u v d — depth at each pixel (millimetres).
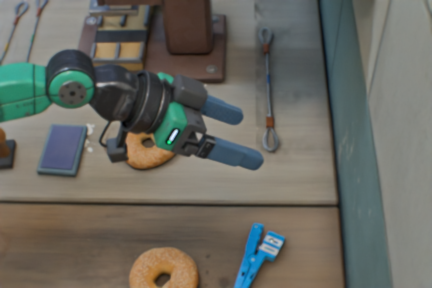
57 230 883
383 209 621
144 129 567
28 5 1164
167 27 997
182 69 1030
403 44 542
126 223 886
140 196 911
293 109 994
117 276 839
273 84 1025
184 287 798
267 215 885
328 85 1041
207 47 1029
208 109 644
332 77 993
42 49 1094
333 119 982
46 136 981
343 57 880
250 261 829
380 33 636
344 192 869
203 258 850
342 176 888
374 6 664
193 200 905
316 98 1005
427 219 467
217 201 904
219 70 1026
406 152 533
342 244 880
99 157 954
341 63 899
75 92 532
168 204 911
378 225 643
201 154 577
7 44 1099
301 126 974
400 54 553
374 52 667
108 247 865
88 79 532
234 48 1076
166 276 837
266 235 867
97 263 851
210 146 574
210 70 1023
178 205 912
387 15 603
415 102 504
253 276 817
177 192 913
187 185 919
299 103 1000
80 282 836
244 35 1093
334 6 965
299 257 846
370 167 689
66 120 998
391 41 587
